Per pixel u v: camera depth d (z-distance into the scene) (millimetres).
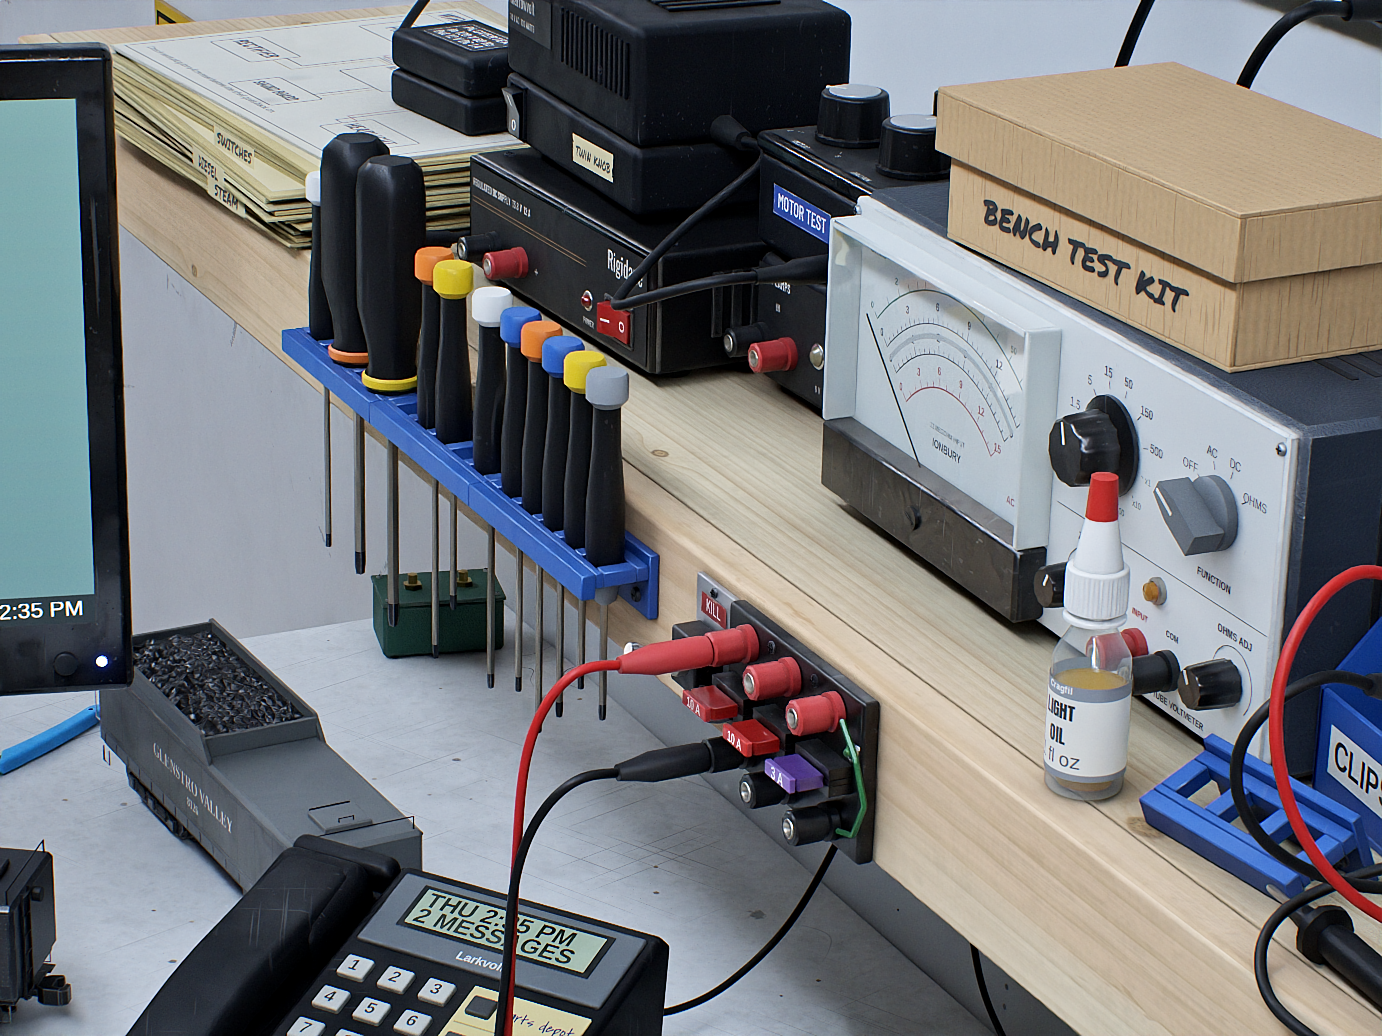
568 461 1338
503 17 2118
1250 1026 1006
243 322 1740
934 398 1275
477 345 1523
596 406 1309
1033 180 1193
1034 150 1190
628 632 1366
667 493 1357
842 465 1321
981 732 1153
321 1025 1627
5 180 1684
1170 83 1251
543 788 2040
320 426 2587
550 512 1361
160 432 2953
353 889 1682
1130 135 1180
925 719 1162
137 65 1823
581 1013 1615
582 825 1995
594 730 2118
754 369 1438
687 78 1472
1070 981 1095
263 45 1855
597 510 1322
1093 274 1177
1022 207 1209
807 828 1202
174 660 1957
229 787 1842
